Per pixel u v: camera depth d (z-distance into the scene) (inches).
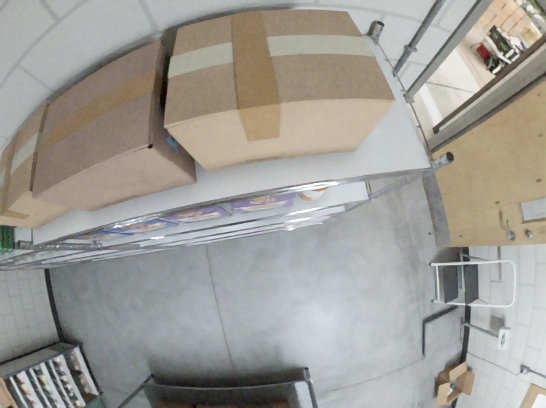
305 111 9.89
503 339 40.98
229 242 75.82
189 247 75.65
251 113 9.37
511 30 66.59
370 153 16.08
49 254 30.78
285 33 9.54
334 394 69.57
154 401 59.92
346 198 30.90
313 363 71.27
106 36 11.23
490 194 43.32
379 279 74.33
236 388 61.61
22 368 27.71
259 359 71.53
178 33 9.65
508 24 61.43
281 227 56.64
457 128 51.43
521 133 26.52
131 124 8.97
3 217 9.12
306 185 15.90
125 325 72.31
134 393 53.46
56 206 13.31
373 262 74.96
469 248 70.68
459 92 83.69
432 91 83.01
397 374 69.97
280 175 15.89
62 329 70.89
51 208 13.14
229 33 9.56
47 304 66.60
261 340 72.33
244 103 8.94
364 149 16.11
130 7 9.48
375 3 13.15
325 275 74.62
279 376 70.74
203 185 15.84
